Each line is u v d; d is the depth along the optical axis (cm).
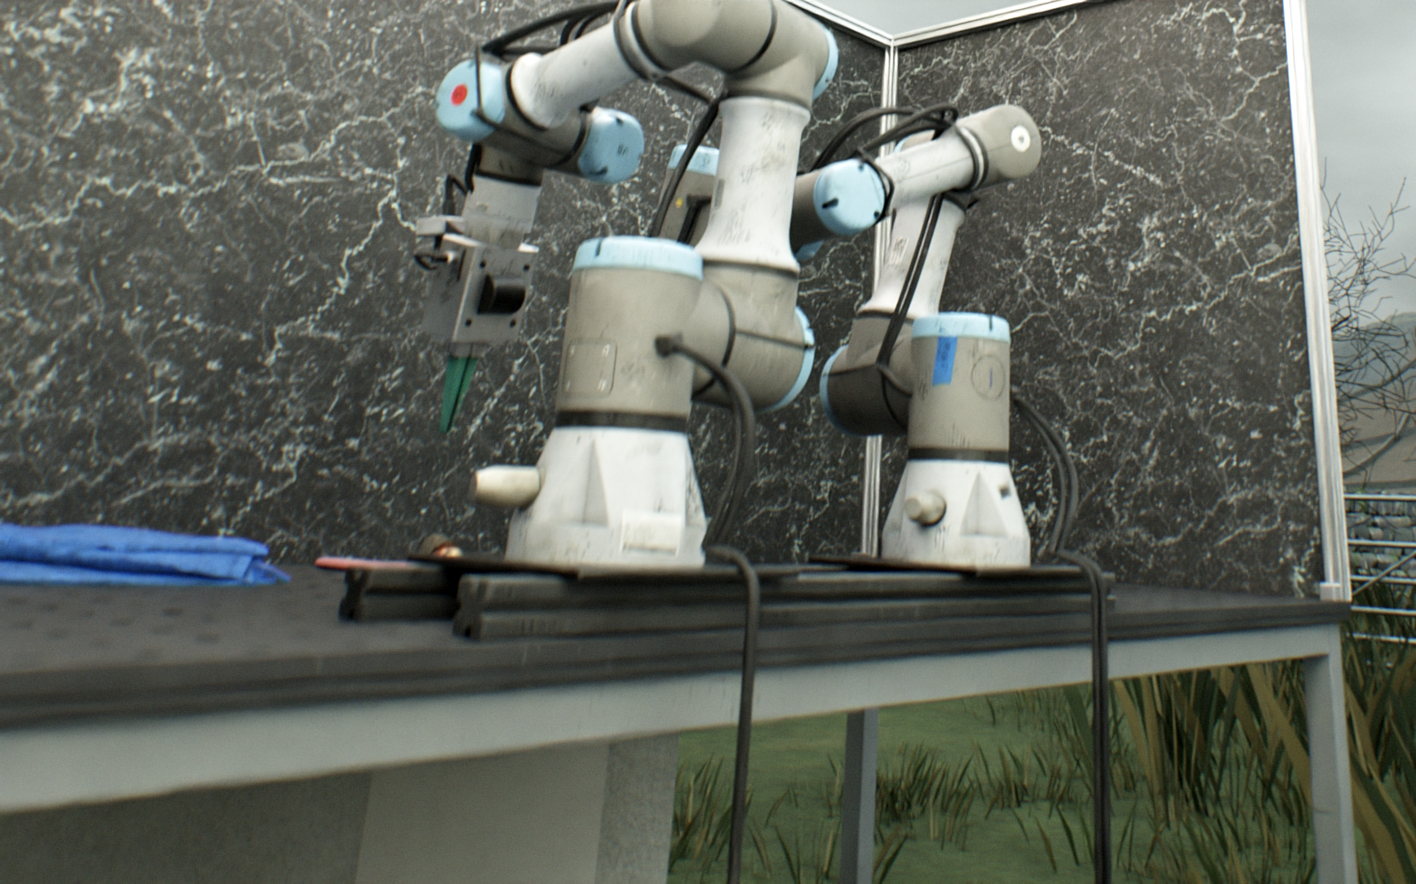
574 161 113.7
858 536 196.6
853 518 196.6
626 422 85.3
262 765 60.7
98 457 121.8
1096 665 101.6
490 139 106.5
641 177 178.4
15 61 123.1
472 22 162.6
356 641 67.9
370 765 64.4
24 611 75.9
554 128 110.2
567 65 103.9
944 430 113.1
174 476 126.5
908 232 132.8
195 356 130.1
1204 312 174.7
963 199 135.7
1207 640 127.9
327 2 148.4
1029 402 187.6
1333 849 141.6
